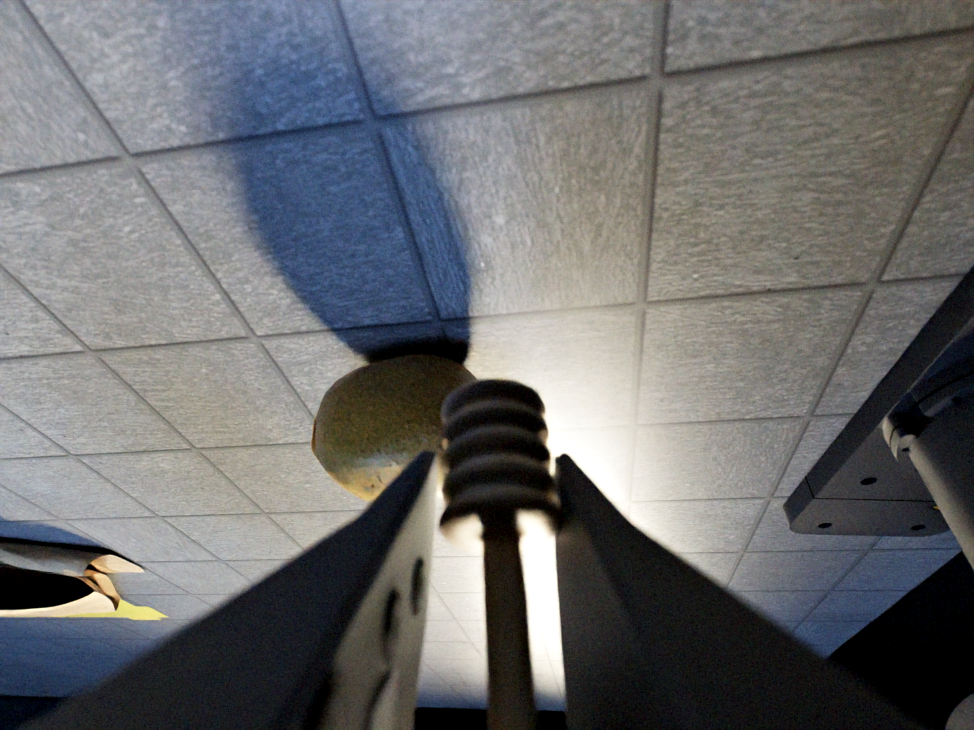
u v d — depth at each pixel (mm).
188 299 162
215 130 121
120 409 209
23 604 368
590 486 79
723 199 128
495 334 167
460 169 125
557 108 114
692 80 108
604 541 62
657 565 57
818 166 121
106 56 110
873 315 153
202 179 130
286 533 294
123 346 180
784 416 192
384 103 114
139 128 121
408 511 71
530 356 174
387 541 62
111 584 371
